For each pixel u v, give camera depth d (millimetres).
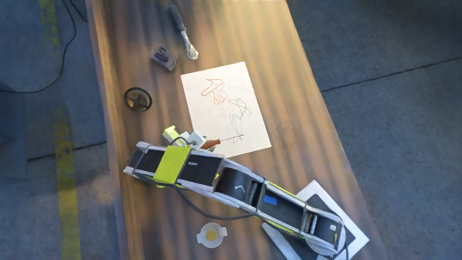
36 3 2075
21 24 2020
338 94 1894
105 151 1752
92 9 862
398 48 2008
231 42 976
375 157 1764
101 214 1639
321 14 2091
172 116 889
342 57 1982
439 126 1833
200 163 499
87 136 1781
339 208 797
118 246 1588
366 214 806
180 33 974
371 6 2115
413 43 2020
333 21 2074
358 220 800
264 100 910
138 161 625
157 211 799
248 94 915
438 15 2089
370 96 1892
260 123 885
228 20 1004
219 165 464
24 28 2011
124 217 680
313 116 895
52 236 1602
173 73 936
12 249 1585
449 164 1758
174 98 908
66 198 1664
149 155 624
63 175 1705
